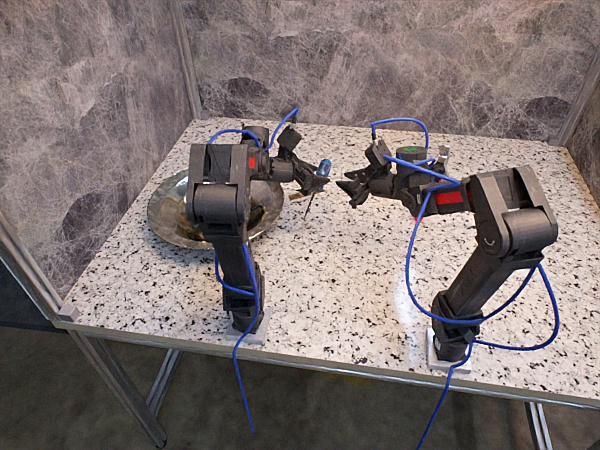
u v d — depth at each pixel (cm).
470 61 129.0
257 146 88.0
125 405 123.6
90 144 99.4
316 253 105.6
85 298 95.8
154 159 130.3
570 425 153.1
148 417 134.8
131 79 113.5
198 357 174.2
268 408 158.5
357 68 136.1
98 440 150.5
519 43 123.3
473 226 112.3
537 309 92.7
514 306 93.3
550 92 131.5
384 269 101.5
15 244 77.3
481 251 61.7
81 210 98.6
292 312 92.6
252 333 86.4
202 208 59.3
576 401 79.8
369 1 122.0
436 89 136.7
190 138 146.1
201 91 151.0
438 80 134.5
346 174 99.6
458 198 65.4
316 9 125.8
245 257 65.2
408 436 150.7
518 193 59.5
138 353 175.7
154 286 98.2
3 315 189.5
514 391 80.9
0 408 159.2
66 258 95.1
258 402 160.2
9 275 206.8
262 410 157.9
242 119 155.6
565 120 136.4
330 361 84.4
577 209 117.1
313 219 114.9
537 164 133.1
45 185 86.6
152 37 122.0
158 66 127.0
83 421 155.5
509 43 123.7
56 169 89.2
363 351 85.5
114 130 108.3
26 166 81.2
